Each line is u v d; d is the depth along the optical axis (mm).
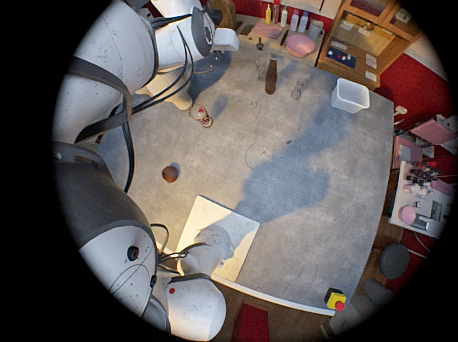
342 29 893
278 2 863
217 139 644
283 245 527
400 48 655
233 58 763
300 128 647
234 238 529
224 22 736
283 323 1081
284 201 572
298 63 744
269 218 557
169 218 561
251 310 1056
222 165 615
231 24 762
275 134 643
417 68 829
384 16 525
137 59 93
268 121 659
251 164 613
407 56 804
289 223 549
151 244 66
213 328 161
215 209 559
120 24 69
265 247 528
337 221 542
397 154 1031
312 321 1071
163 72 286
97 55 58
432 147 1170
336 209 555
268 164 611
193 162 621
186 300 182
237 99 692
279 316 1107
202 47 249
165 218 561
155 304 110
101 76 58
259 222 546
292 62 747
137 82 107
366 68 901
